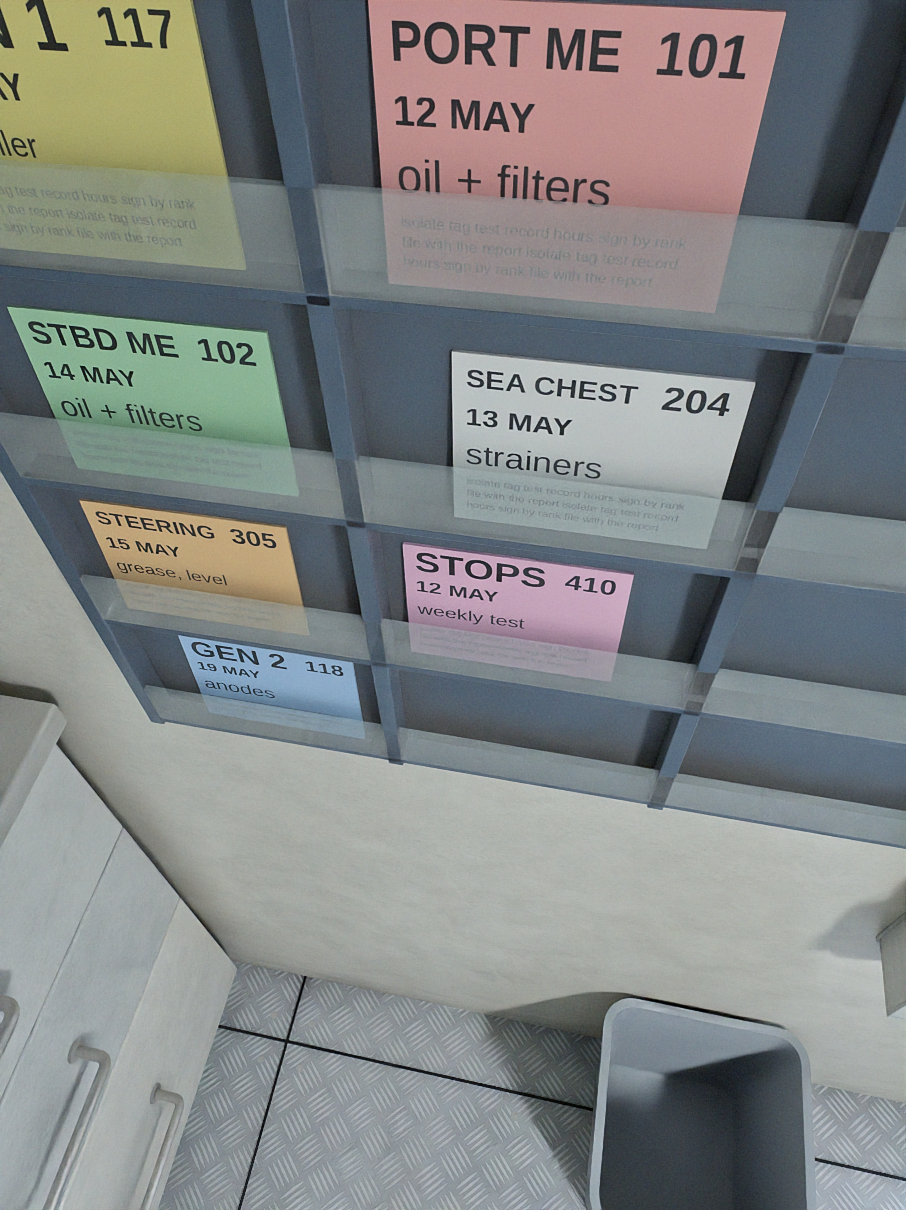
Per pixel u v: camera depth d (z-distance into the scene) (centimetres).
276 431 44.0
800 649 50.2
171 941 111.0
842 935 84.8
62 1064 88.3
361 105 31.0
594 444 40.6
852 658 49.9
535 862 85.9
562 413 39.7
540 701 60.4
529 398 39.4
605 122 29.5
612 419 39.4
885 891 75.1
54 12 30.4
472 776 73.6
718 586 46.9
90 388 44.4
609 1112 132.0
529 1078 135.3
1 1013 76.6
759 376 36.5
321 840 93.0
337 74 30.4
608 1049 110.5
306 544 51.7
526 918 99.7
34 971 80.8
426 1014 141.4
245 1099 134.7
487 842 84.3
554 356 37.8
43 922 81.2
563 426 40.2
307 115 30.0
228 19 29.7
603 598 49.6
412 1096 134.3
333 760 76.6
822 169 29.7
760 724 53.5
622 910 91.5
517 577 49.7
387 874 97.4
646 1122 131.1
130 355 42.2
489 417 40.7
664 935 94.9
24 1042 80.9
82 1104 93.7
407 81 29.8
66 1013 87.7
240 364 41.3
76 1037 90.4
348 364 38.9
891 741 52.2
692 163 29.9
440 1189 127.0
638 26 27.2
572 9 27.2
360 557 48.4
